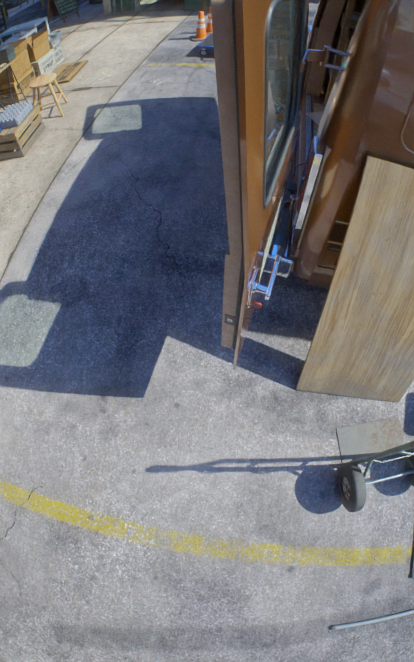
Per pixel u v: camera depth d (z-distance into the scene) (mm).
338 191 1248
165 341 1989
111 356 1935
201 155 2617
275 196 975
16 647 1171
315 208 1383
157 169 2531
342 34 1618
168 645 1329
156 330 2012
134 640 1322
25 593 1348
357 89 891
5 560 1411
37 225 2280
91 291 2086
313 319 2096
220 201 2418
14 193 2415
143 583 1470
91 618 1349
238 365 1960
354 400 1918
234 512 1656
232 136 573
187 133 2736
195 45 3643
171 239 2264
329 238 1492
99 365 1910
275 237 1754
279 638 1379
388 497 1709
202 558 1550
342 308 1514
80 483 1650
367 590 1496
